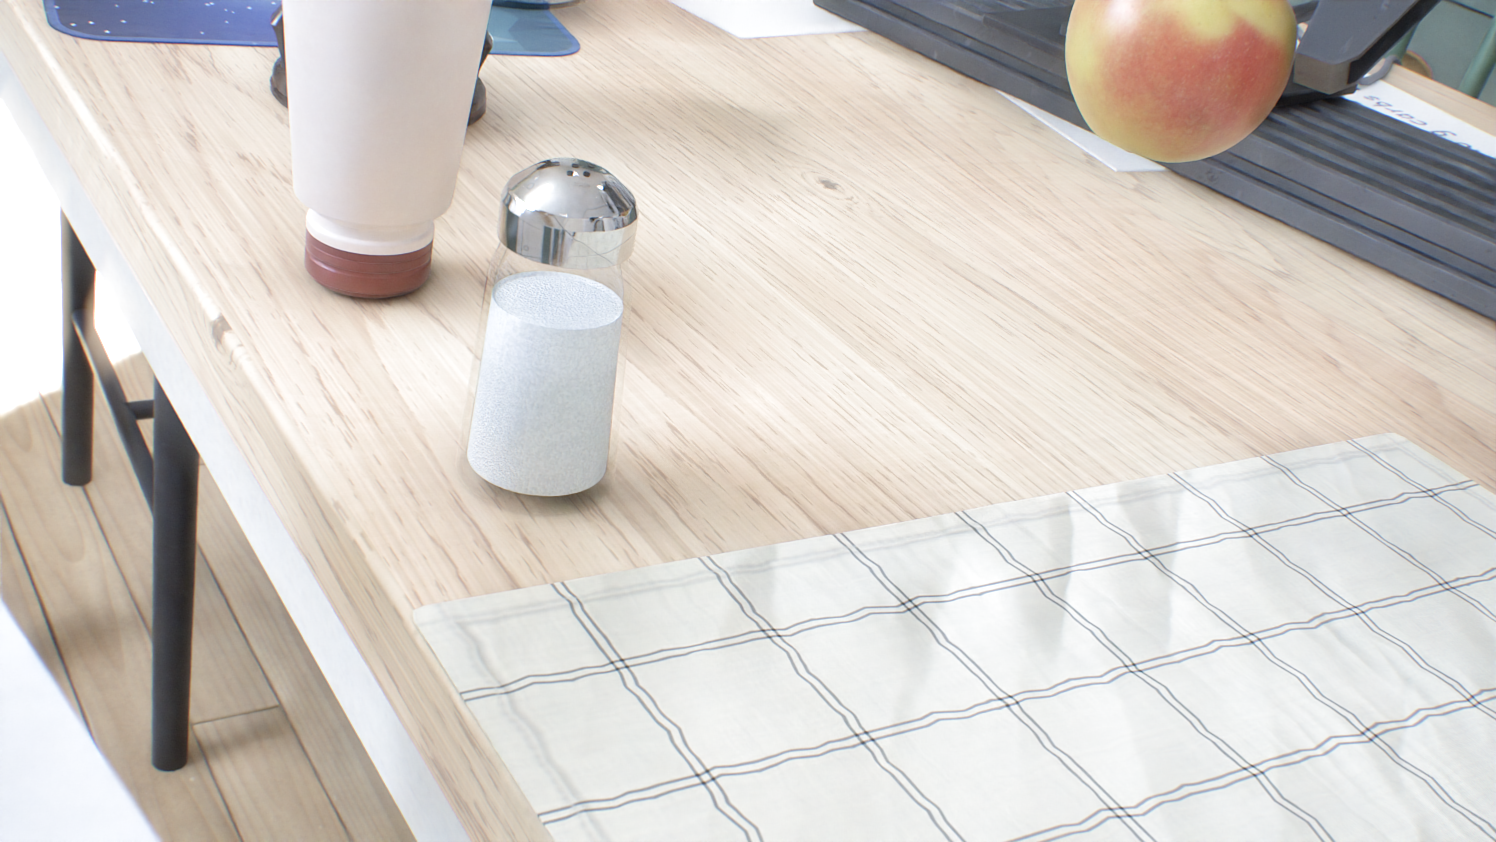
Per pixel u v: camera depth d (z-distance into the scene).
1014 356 0.572
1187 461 0.527
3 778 0.152
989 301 0.609
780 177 0.682
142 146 0.601
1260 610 0.456
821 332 0.563
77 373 1.643
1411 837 0.383
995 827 0.362
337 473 0.440
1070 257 0.659
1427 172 0.732
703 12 0.868
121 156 0.590
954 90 0.825
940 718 0.392
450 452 0.458
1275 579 0.472
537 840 0.343
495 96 0.708
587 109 0.713
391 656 0.405
